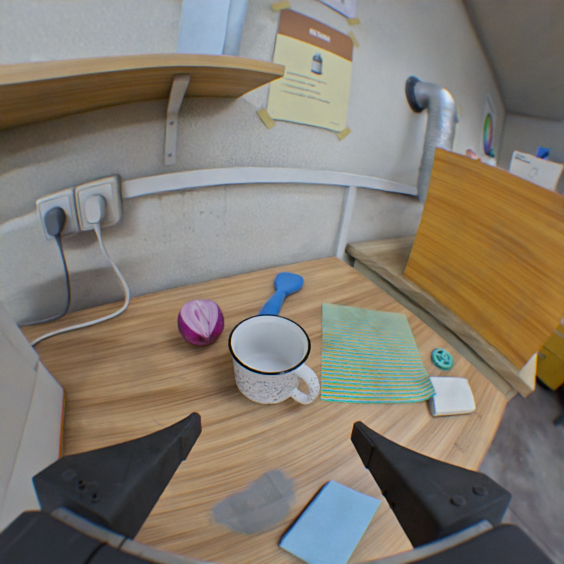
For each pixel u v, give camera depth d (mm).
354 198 602
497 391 255
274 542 112
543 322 219
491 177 272
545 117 648
